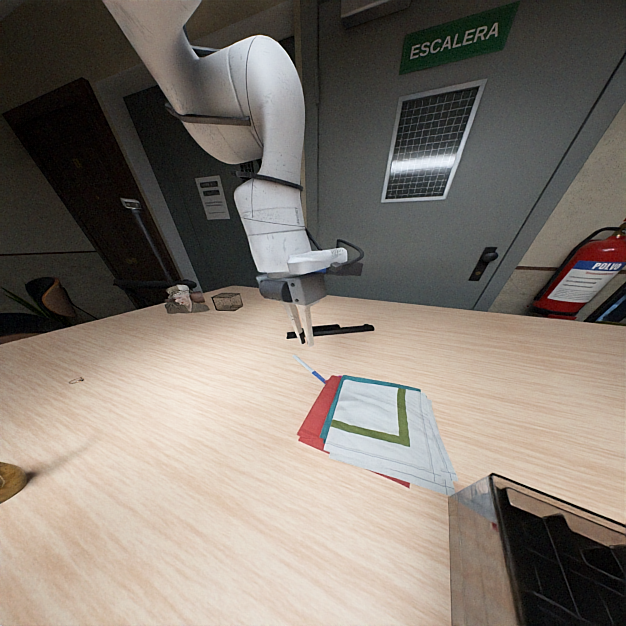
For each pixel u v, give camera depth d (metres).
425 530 0.195
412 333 0.604
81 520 0.201
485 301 1.012
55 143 1.341
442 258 0.969
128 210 1.485
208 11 0.762
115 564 0.174
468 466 0.250
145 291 2.072
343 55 0.701
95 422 0.308
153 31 0.108
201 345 0.532
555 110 0.623
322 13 0.663
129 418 0.315
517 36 0.573
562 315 0.828
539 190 0.733
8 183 1.456
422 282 1.068
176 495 0.221
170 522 0.200
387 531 0.194
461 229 0.878
